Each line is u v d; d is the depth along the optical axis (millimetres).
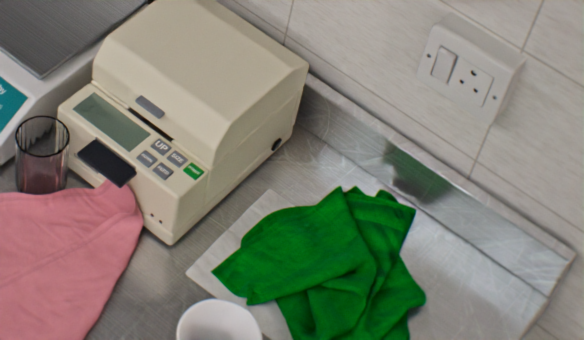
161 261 1559
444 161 1632
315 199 1650
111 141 1543
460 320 1549
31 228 1569
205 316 1382
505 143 1544
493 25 1459
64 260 1542
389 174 1662
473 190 1586
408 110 1627
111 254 1552
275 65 1571
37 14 1674
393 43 1581
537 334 1687
